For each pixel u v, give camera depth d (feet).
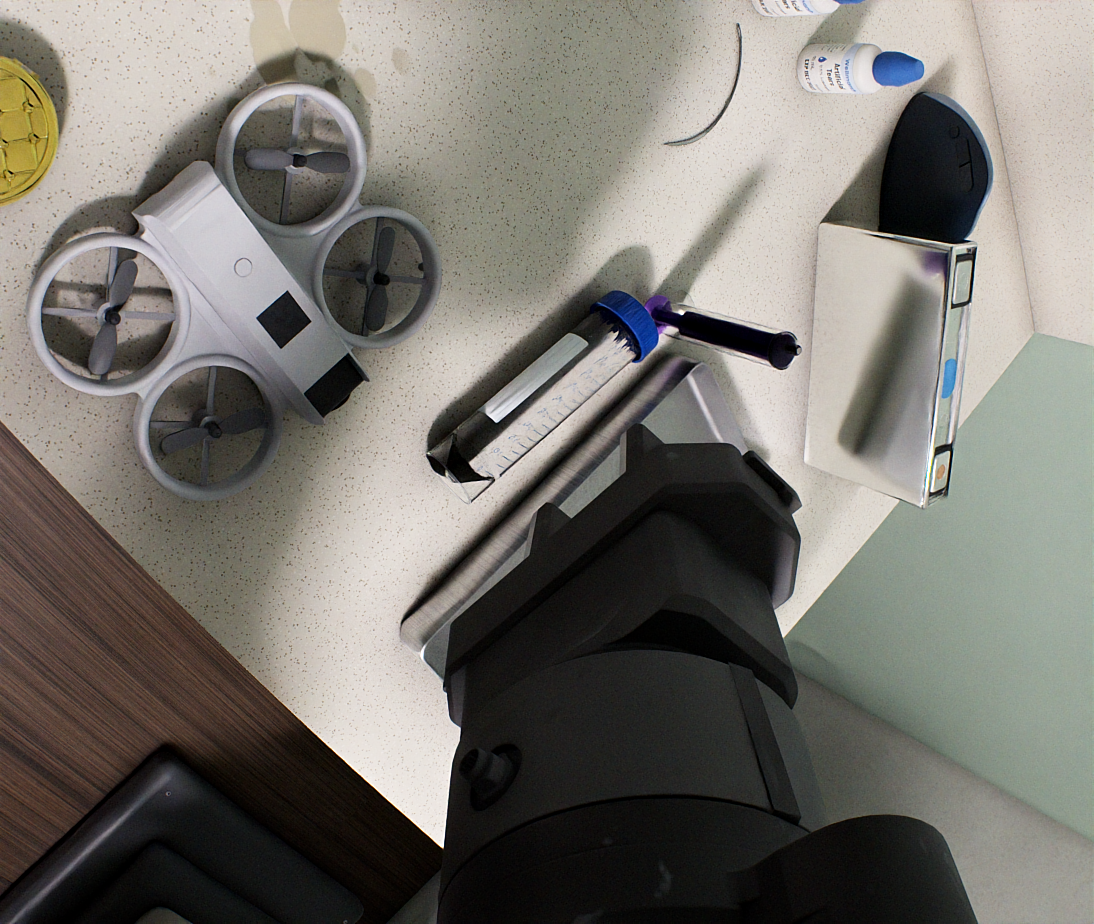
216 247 1.016
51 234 1.012
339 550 1.354
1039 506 2.966
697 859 0.526
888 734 5.252
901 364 1.673
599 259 1.479
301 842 5.146
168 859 4.309
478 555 1.470
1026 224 2.163
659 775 0.580
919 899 0.451
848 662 5.114
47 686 4.058
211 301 1.063
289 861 4.900
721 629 0.744
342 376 1.172
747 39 1.528
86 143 1.006
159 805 4.339
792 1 1.442
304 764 5.013
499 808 0.605
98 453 1.114
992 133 2.028
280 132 1.135
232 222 1.018
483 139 1.301
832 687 5.568
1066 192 2.009
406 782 1.551
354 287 1.254
